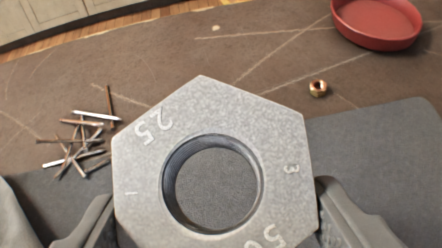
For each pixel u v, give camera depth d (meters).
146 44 0.380
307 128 0.272
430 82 0.291
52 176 0.275
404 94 0.286
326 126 0.271
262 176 0.108
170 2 2.056
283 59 0.334
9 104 0.354
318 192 0.109
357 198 0.228
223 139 0.114
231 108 0.114
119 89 0.338
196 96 0.116
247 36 0.364
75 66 0.376
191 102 0.116
